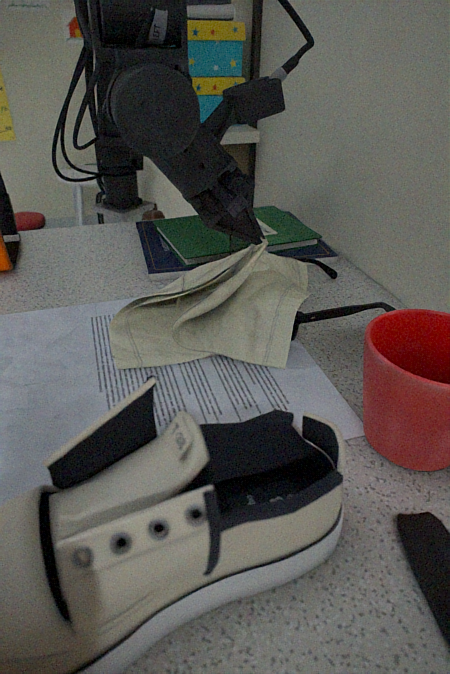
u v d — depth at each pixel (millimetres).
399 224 588
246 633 270
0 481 356
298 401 437
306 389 452
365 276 664
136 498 239
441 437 336
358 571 301
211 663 257
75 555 209
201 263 664
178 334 515
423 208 542
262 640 267
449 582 293
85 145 676
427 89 509
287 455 330
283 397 441
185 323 540
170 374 469
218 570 263
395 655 261
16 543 234
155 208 1743
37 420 412
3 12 2373
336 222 734
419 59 514
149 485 241
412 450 353
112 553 209
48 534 294
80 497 254
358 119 638
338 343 521
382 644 265
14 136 2664
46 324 545
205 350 488
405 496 350
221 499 317
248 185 436
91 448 285
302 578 297
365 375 365
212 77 921
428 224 538
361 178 652
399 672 254
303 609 281
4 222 725
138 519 210
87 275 657
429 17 491
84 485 265
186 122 347
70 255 714
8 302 590
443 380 403
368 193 642
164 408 427
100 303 588
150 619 248
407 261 584
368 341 349
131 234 790
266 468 335
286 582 291
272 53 865
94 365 480
